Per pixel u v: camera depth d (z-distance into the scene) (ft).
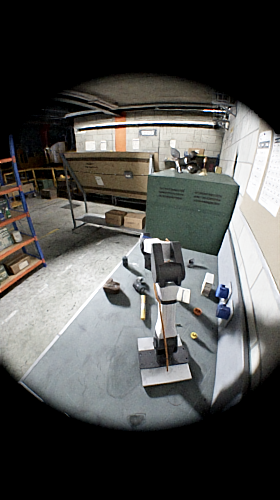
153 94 9.201
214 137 12.630
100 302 2.745
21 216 6.206
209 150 13.320
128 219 10.159
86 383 1.689
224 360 1.688
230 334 1.781
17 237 6.471
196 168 4.829
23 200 6.099
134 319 2.487
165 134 13.968
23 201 6.111
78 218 11.601
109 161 8.665
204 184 3.662
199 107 10.145
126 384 1.712
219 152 13.091
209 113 11.770
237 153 4.401
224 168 7.652
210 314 2.589
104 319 2.465
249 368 1.194
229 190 3.512
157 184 4.088
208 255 4.120
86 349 2.047
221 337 2.075
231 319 1.905
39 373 1.709
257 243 1.686
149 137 14.607
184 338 2.233
